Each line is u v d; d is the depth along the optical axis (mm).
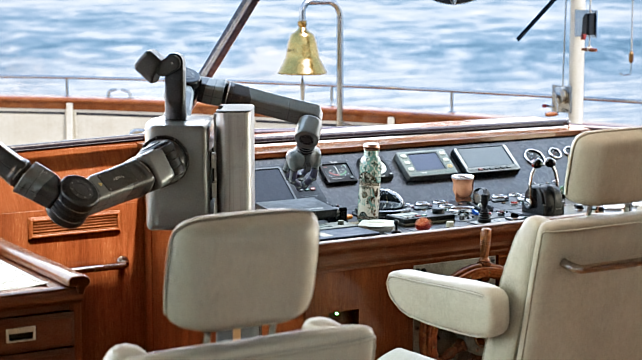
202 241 2361
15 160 3741
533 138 6049
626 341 3850
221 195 4241
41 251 5385
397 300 3984
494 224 4950
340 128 6018
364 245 4681
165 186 4072
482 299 3672
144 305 5619
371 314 4748
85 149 5465
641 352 3893
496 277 4840
